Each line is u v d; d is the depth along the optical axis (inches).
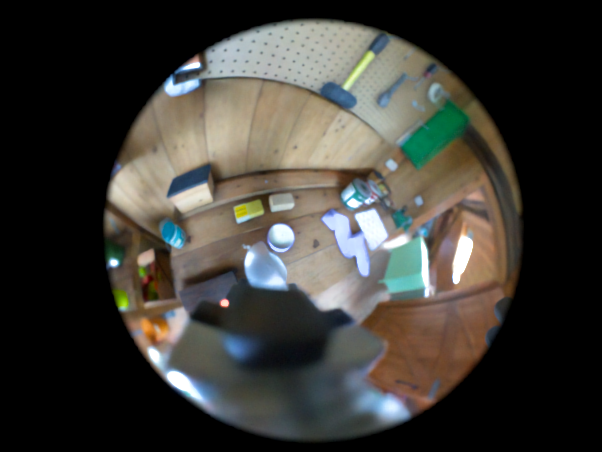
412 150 16.44
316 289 12.57
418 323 20.71
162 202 5.25
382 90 4.38
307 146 15.02
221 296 7.14
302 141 13.64
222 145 7.57
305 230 15.03
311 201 17.37
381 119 10.15
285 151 14.33
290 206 14.48
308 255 14.65
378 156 23.31
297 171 18.90
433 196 22.63
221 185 11.01
